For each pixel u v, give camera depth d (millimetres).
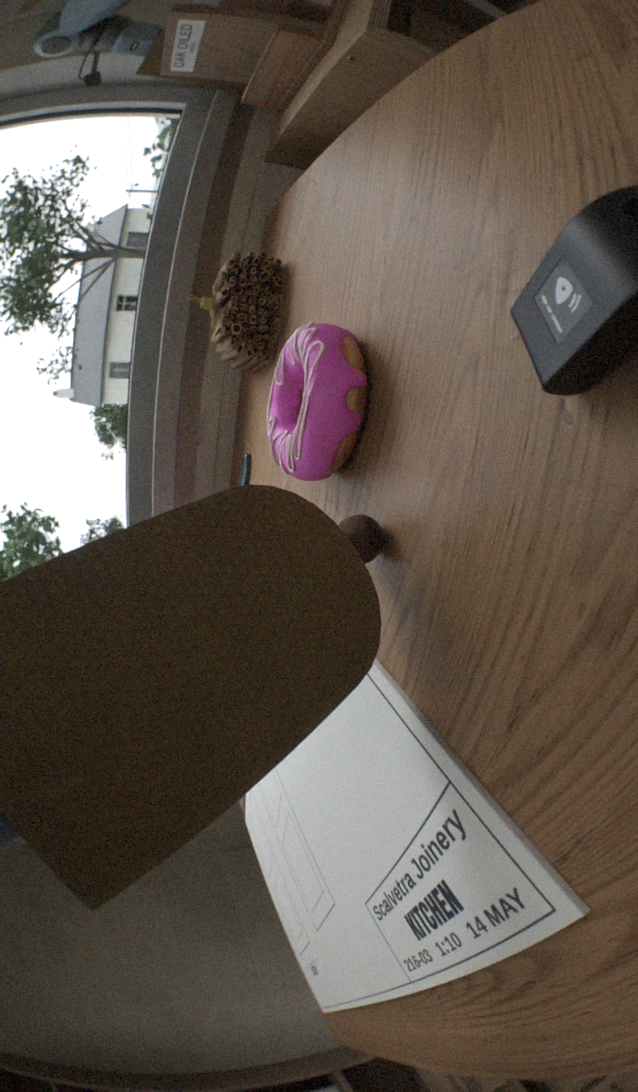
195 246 419
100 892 69
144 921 841
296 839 336
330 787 257
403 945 151
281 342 364
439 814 145
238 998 632
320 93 225
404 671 185
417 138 137
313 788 289
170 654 115
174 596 125
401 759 176
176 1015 517
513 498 124
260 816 489
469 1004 92
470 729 140
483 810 121
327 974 259
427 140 130
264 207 440
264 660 134
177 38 149
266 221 440
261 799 473
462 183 119
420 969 131
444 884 133
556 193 81
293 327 330
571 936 68
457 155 116
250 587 144
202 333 505
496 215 108
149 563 125
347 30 136
